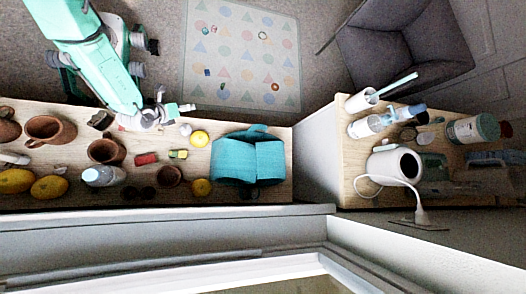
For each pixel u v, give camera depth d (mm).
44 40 1304
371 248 516
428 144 940
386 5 1405
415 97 1977
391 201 811
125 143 797
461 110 1661
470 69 1481
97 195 741
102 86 462
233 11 1765
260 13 1851
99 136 775
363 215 696
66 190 696
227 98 1603
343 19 2190
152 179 804
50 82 1272
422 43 1595
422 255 402
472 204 955
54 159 723
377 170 732
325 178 889
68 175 726
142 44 1169
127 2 1504
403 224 540
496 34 1486
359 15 1474
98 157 739
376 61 1539
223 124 935
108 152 764
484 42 1542
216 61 1630
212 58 1624
